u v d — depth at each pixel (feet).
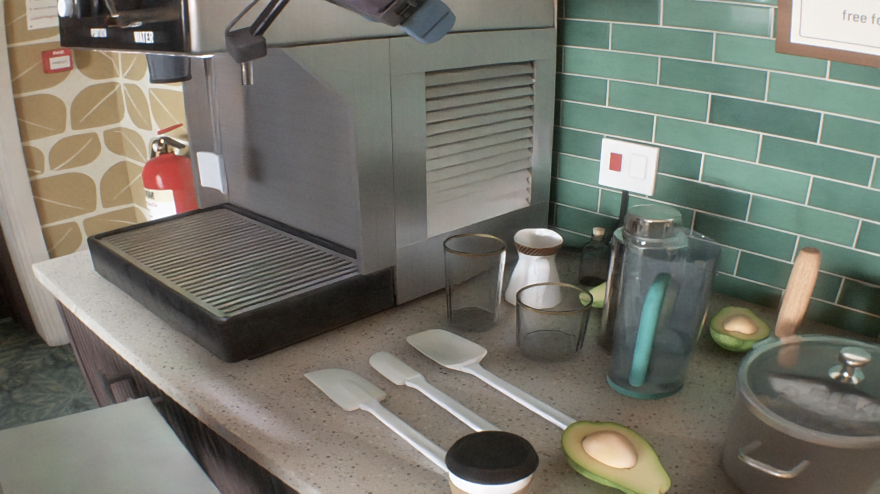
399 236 2.905
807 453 1.580
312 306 2.714
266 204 3.501
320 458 2.070
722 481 1.885
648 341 2.041
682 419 2.225
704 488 1.861
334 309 2.798
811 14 2.361
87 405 6.465
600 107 3.271
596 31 3.123
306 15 2.244
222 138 3.587
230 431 2.204
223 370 2.571
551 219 3.722
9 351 7.406
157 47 2.157
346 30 2.374
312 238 3.258
